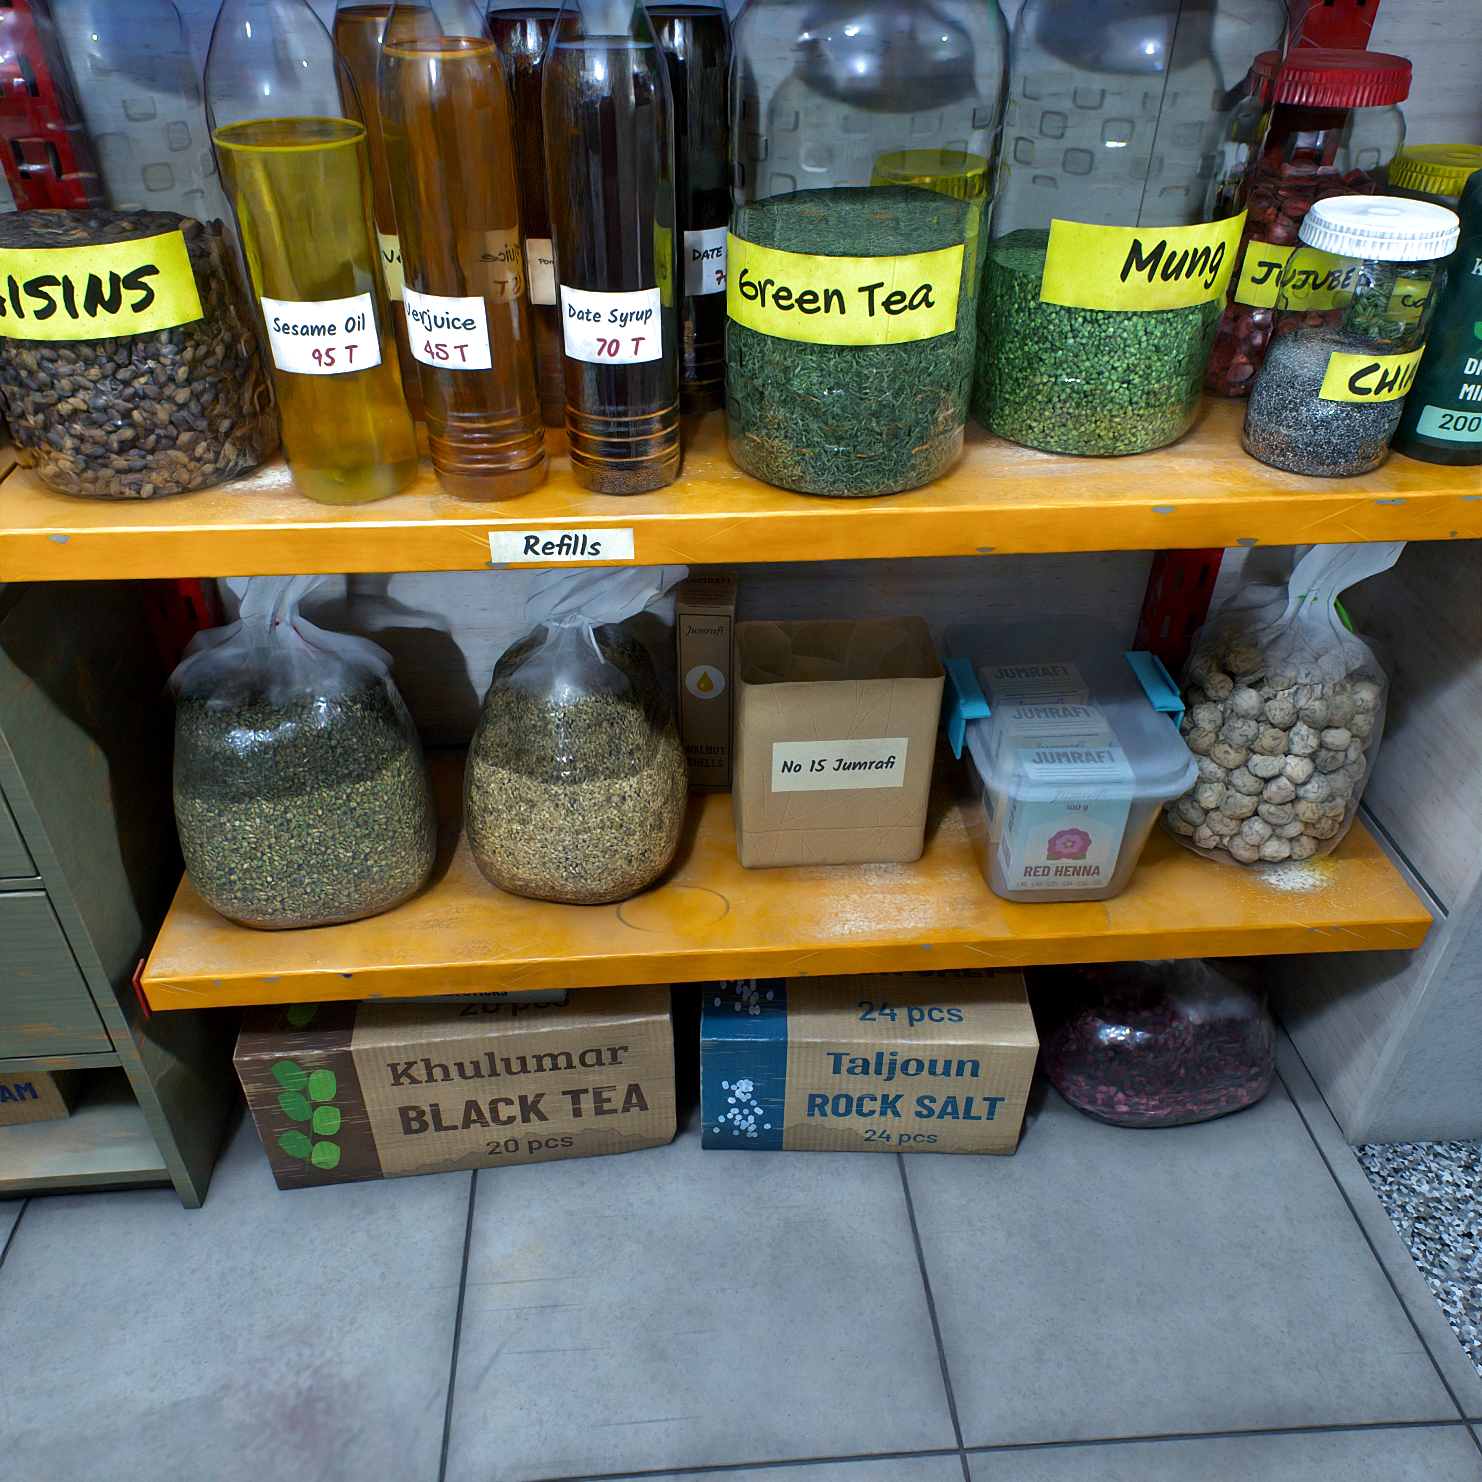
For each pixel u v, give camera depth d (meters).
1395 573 1.098
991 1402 1.012
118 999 0.985
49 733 0.890
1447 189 0.845
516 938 1.003
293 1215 1.141
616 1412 1.003
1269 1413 1.008
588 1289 1.085
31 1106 1.133
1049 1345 1.049
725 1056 1.114
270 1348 1.044
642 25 0.754
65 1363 1.036
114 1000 0.981
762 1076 1.129
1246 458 0.834
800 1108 1.156
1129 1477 0.969
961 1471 0.971
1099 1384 1.024
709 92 0.767
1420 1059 1.137
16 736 0.844
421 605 1.128
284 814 0.939
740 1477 0.966
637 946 0.996
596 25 0.870
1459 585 1.014
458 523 0.757
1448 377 0.797
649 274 0.709
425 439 0.853
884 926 1.016
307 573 0.770
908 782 1.024
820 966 1.011
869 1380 1.025
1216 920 1.025
